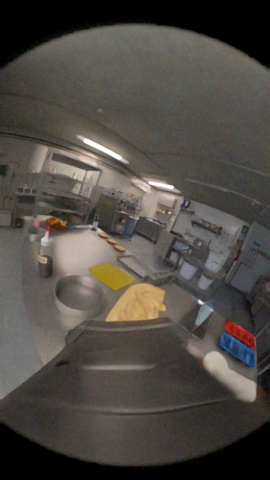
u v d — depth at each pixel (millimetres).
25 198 2485
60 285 411
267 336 848
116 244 1078
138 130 1558
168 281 752
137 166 3681
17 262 1391
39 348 183
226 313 2048
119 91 688
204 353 310
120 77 455
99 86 594
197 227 3618
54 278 447
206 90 377
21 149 1713
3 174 1573
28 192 2086
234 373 187
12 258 1391
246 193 1906
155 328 93
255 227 3017
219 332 428
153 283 628
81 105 966
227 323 491
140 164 3389
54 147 2335
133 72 376
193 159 1893
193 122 933
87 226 1301
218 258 1500
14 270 1233
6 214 1951
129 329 93
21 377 293
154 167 3248
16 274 1201
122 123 1430
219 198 3269
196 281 1906
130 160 3284
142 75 407
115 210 4202
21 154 1792
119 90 670
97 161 3454
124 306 185
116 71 365
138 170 4119
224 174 1802
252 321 1842
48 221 906
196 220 3633
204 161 1764
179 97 609
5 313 687
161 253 3740
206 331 428
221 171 1765
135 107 970
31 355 526
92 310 344
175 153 1969
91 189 3845
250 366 199
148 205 6200
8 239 1710
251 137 610
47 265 414
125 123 1416
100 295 460
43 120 1248
